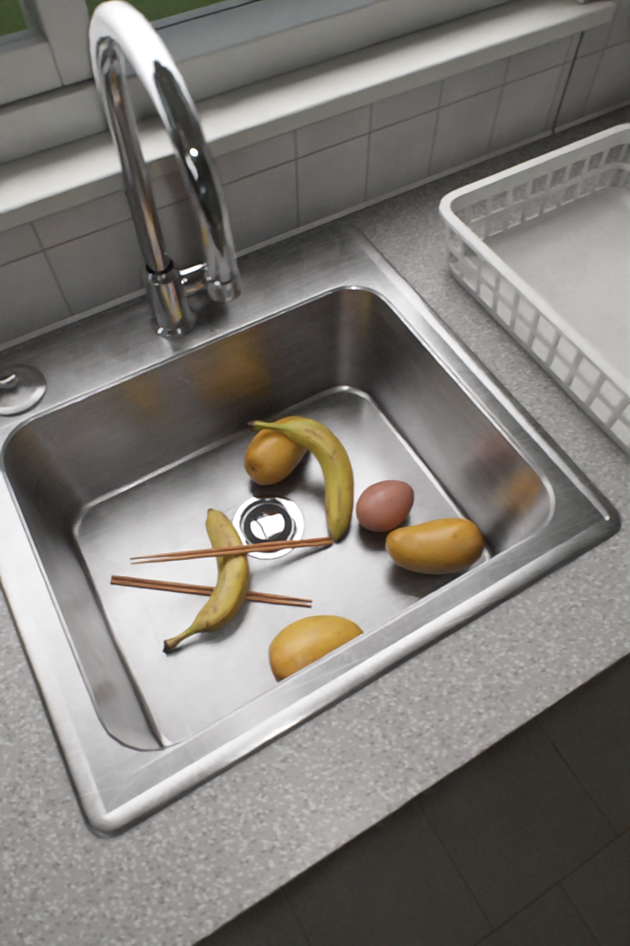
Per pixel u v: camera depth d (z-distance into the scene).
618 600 0.594
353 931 1.220
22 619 0.585
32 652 0.570
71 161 0.650
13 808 0.512
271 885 0.485
